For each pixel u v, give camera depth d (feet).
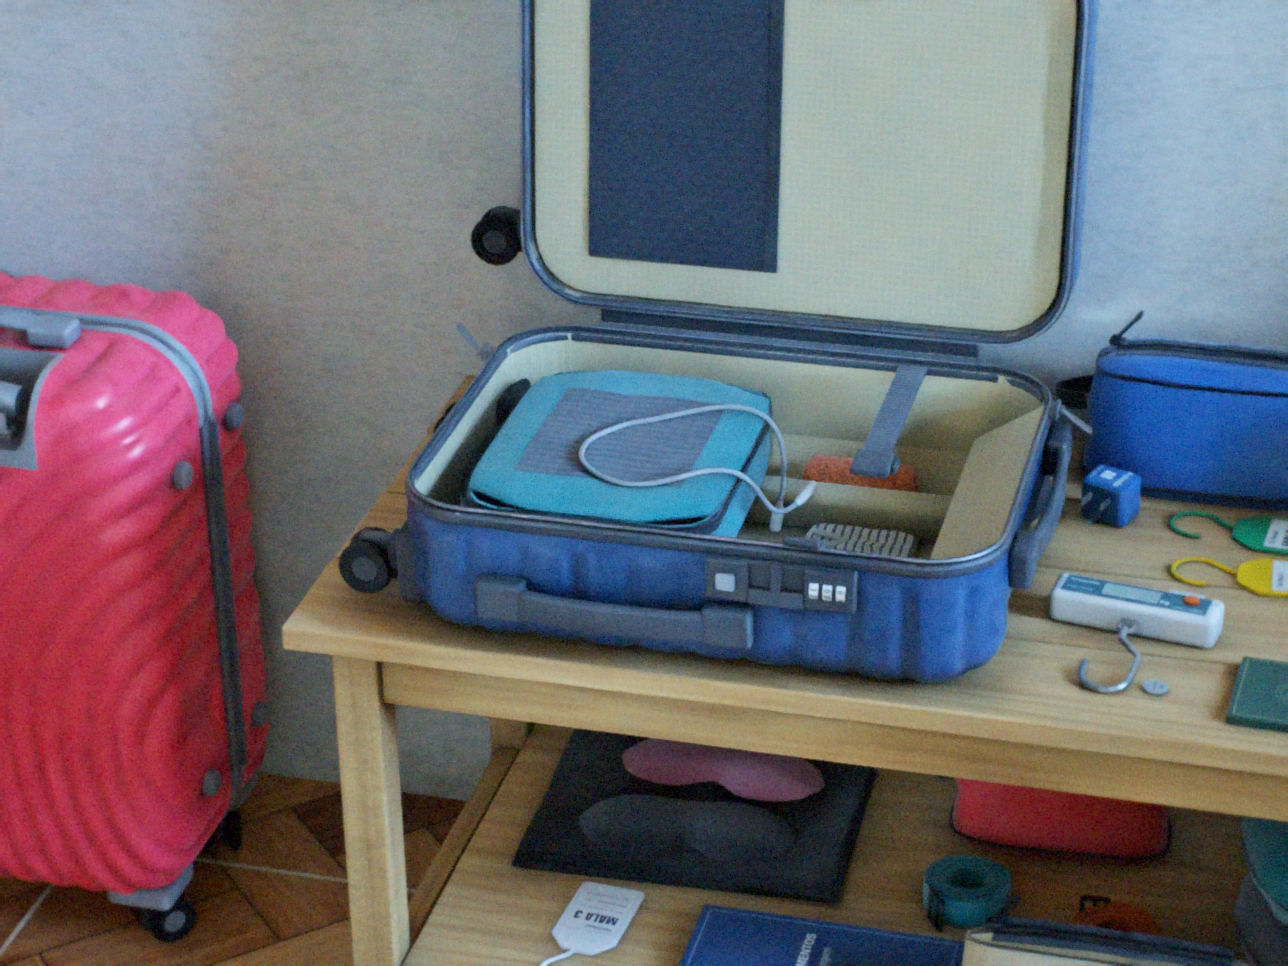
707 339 8.701
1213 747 7.517
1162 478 8.627
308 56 9.181
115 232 9.642
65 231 9.689
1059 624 8.044
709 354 8.713
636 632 7.734
